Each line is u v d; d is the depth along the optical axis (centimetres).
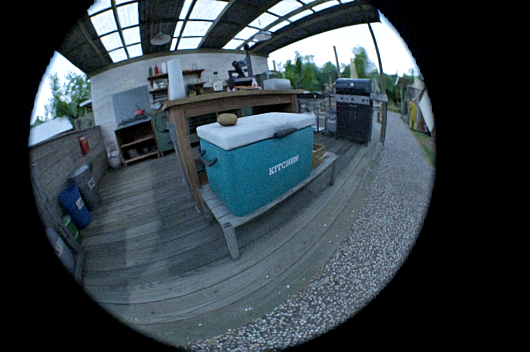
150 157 268.0
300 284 42.1
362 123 165.2
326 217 78.9
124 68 215.8
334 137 235.0
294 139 64.4
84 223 74.2
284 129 59.3
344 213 75.9
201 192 82.9
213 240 79.7
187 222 96.9
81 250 43.3
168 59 261.3
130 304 27.5
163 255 67.1
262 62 381.9
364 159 135.8
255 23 219.3
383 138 165.8
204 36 242.1
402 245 24.4
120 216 100.1
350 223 65.7
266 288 44.9
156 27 164.7
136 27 138.3
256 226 87.1
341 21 148.1
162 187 150.0
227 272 57.0
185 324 25.6
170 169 197.0
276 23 201.1
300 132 65.8
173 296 40.9
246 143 51.2
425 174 50.3
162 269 56.9
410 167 79.4
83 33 60.4
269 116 78.2
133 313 22.4
